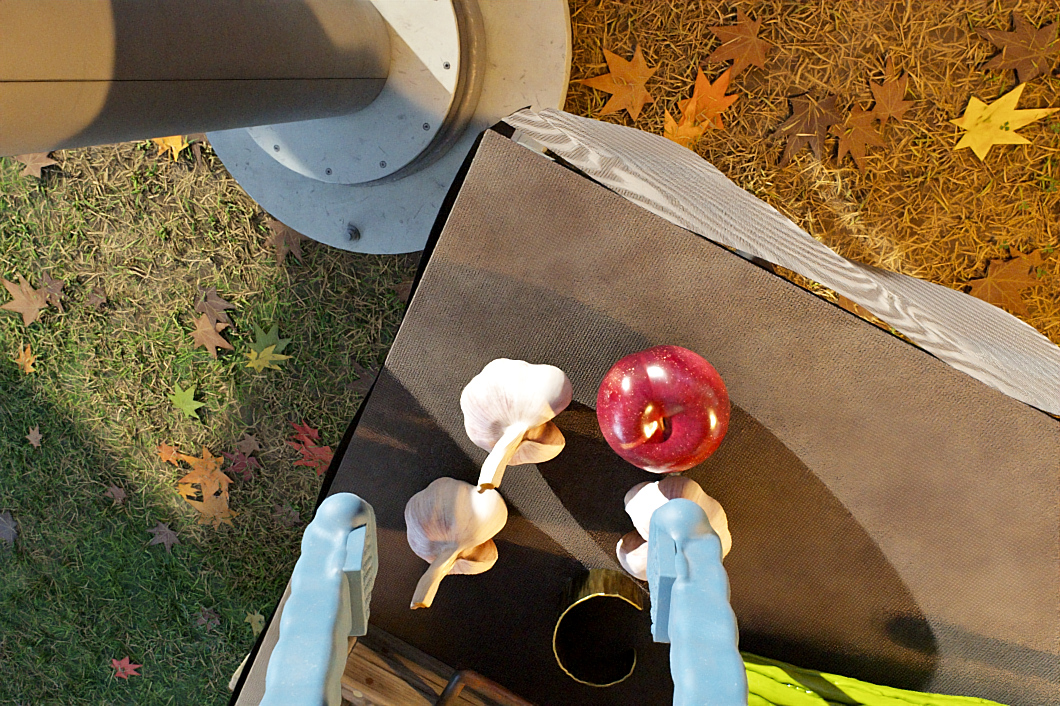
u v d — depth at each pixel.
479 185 0.355
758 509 0.383
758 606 0.403
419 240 1.047
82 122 0.457
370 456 0.423
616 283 0.358
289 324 1.197
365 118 0.908
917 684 0.398
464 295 0.377
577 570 0.420
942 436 0.349
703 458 0.337
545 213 0.353
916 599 0.381
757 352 0.354
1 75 0.379
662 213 0.351
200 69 0.533
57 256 1.246
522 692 0.460
